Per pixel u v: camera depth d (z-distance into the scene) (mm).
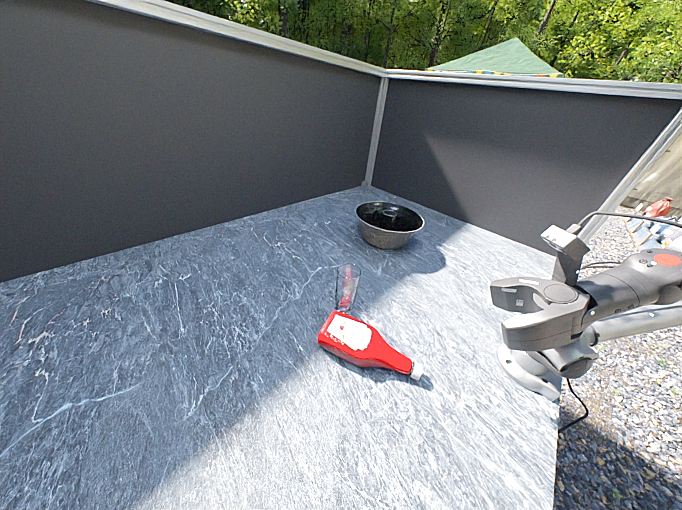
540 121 798
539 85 748
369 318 547
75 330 441
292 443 337
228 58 629
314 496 296
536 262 855
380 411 385
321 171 1075
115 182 575
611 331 410
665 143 629
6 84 412
